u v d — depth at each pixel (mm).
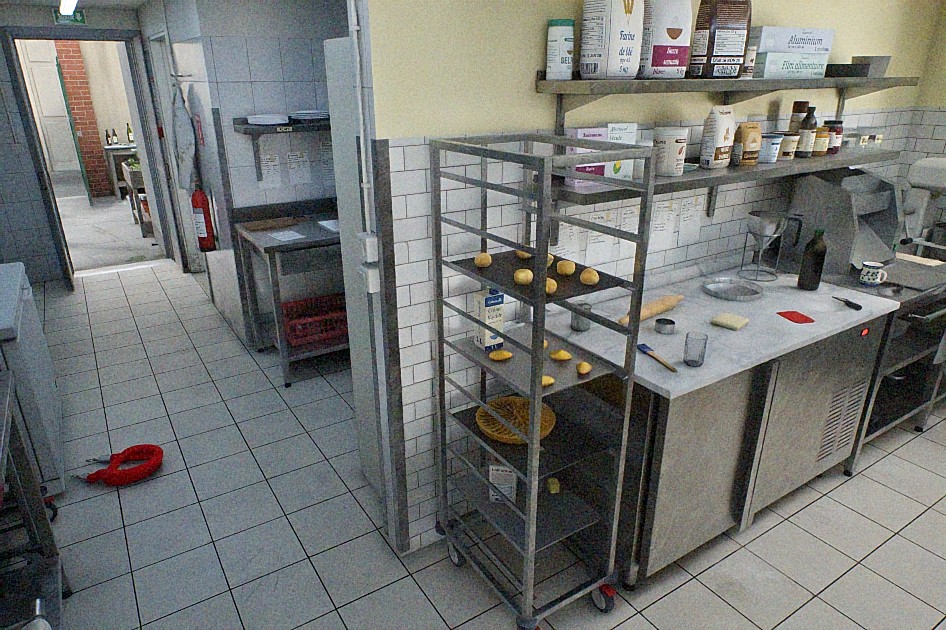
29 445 2627
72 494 2800
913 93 3468
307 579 2321
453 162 1996
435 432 2318
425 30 1806
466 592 2259
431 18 1805
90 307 5067
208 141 3961
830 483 2849
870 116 3296
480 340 2021
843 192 2792
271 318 4279
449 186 2016
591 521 2068
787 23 2685
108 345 4349
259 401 3591
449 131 1953
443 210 2032
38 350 3048
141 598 2240
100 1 4824
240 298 4128
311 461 3030
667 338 2183
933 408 3480
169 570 2366
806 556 2419
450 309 2175
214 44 3570
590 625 2121
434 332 2169
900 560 2397
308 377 3874
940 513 2652
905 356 2846
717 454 2135
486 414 2134
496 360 1935
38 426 2623
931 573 2334
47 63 11731
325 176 4170
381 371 2187
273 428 3316
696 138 2597
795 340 2161
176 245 5917
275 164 3967
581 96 2049
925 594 2240
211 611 2184
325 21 3861
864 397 2696
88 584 2303
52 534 2147
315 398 3621
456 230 2085
